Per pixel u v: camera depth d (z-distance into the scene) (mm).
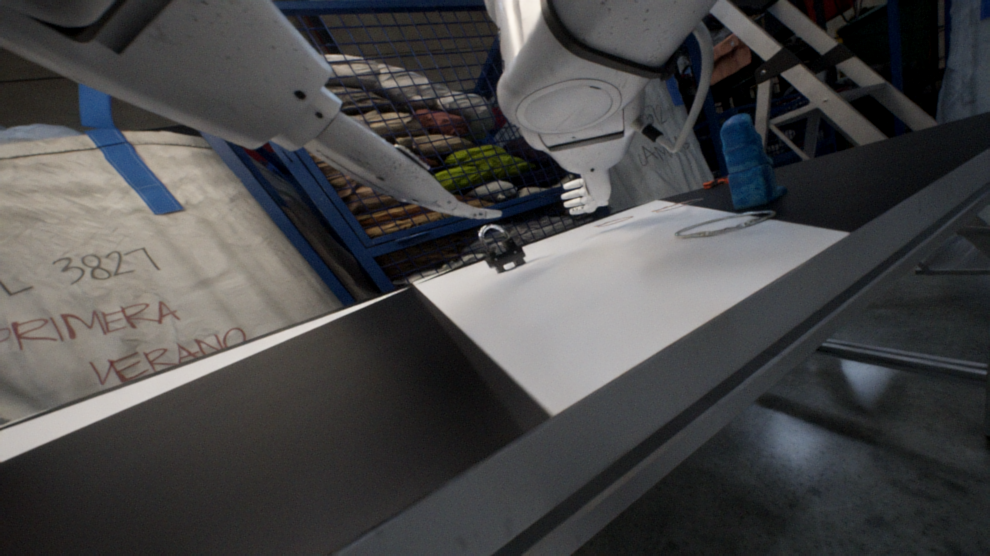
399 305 384
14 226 732
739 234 185
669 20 120
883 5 3017
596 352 96
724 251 160
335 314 566
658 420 88
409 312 301
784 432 727
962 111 2000
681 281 135
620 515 659
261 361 296
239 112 142
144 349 822
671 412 90
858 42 3322
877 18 3131
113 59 112
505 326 153
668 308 111
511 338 133
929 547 466
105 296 791
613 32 123
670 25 123
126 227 804
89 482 126
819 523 537
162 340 836
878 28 3166
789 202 233
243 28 130
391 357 164
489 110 977
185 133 1584
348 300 1007
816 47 1016
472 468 65
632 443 85
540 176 1114
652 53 137
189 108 135
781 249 135
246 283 917
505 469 68
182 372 427
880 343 908
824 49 1006
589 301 150
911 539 480
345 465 79
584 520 94
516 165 1040
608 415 79
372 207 912
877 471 586
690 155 1549
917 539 478
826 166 383
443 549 64
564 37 123
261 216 983
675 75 2901
